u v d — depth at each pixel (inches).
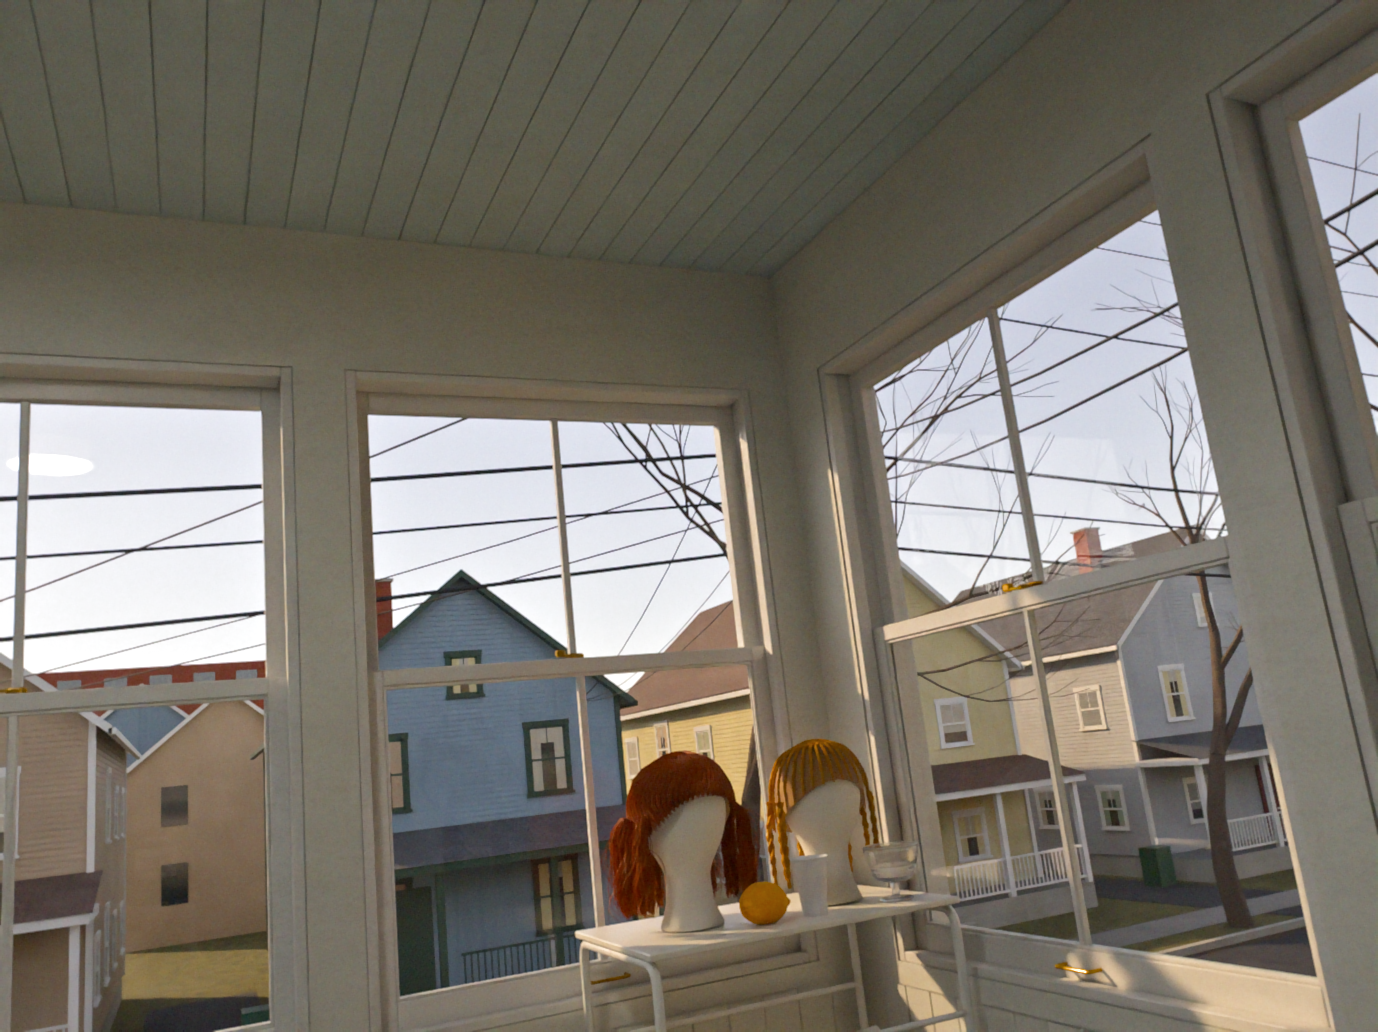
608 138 80.33
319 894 77.48
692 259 101.40
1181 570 64.97
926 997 84.69
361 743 81.24
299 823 78.20
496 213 89.28
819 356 98.91
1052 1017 72.49
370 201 85.39
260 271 86.51
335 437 85.78
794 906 83.17
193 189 81.09
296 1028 75.19
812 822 81.98
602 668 91.90
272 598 83.78
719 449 103.90
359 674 82.36
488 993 82.00
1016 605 77.74
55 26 63.01
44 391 80.72
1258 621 58.35
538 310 95.79
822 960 92.02
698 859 77.33
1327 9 54.80
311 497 83.90
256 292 85.97
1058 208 71.84
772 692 97.33
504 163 82.12
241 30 64.98
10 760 73.34
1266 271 58.22
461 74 71.23
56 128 72.50
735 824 80.82
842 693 95.70
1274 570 57.47
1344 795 54.04
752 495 100.61
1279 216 60.37
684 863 77.31
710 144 82.58
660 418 101.62
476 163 81.72
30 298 79.12
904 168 87.02
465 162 81.43
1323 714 55.02
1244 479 59.08
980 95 78.62
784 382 104.76
